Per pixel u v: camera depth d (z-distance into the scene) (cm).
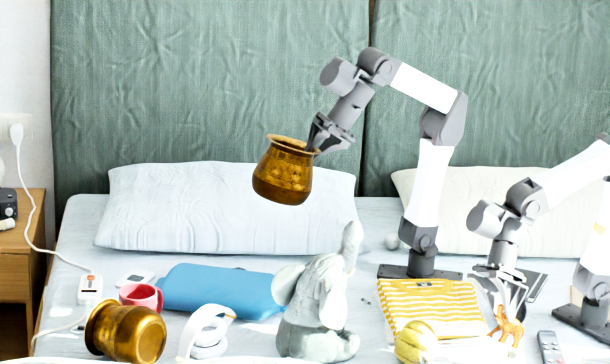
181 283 292.7
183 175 331.4
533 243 319.2
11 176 361.3
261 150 355.6
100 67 343.8
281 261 317.7
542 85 354.4
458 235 318.2
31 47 348.2
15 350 347.7
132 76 345.2
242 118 351.8
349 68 278.7
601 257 281.5
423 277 307.9
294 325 267.9
